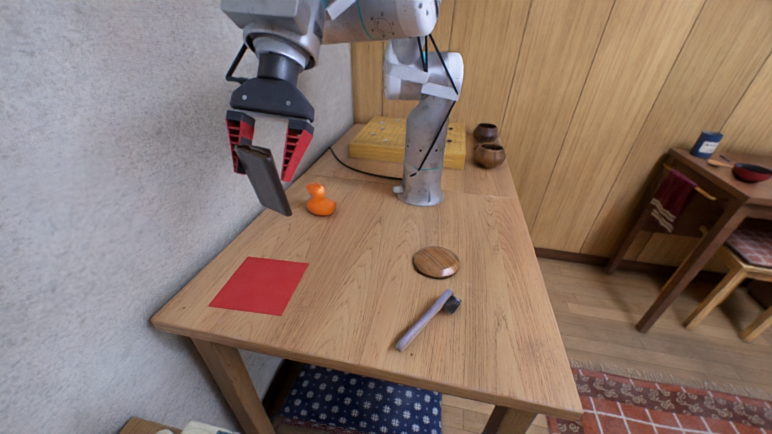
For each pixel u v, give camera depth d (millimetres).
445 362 523
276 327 572
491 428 639
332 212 896
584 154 1548
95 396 518
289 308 610
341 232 830
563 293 1684
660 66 1291
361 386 1076
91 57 446
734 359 1376
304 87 1091
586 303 1628
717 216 1539
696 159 1311
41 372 438
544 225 1817
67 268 452
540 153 1590
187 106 619
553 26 1289
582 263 1895
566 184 1653
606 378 1279
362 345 545
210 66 663
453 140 1303
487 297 649
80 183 454
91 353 502
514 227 874
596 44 1293
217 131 709
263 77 392
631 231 1643
